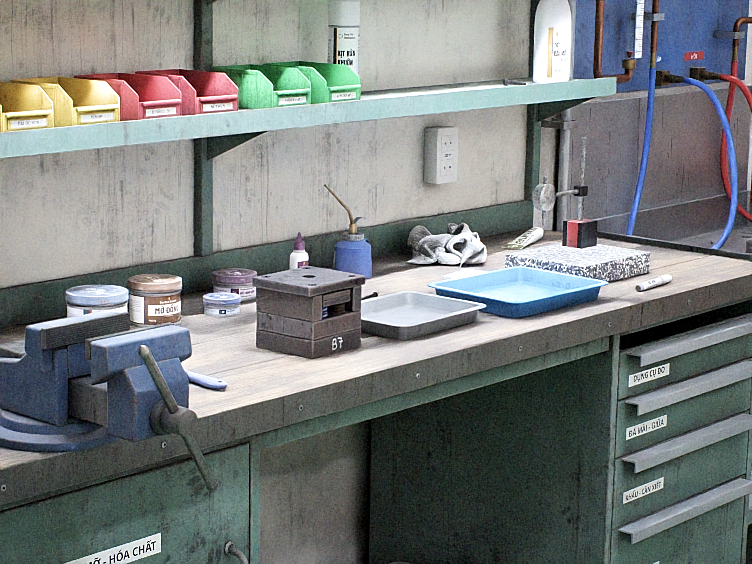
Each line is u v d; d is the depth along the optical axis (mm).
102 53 3285
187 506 2697
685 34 4801
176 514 2682
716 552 3957
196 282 3537
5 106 3043
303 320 3007
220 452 2733
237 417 2700
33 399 2483
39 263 3245
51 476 2442
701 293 3678
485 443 3775
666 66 4753
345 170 3832
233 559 2789
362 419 2991
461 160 4127
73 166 3272
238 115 3247
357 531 4074
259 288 3059
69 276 3302
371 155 3888
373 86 3860
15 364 2500
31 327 2435
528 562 3741
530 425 3687
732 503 3980
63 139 2953
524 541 3740
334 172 3806
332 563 4024
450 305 3360
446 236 3888
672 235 4845
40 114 2931
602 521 3598
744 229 5050
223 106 3246
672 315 3605
